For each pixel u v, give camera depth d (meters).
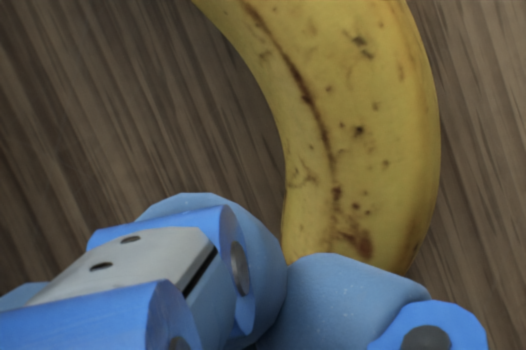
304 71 0.195
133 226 0.116
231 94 0.238
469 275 0.245
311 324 0.134
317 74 0.195
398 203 0.206
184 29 0.234
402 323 0.131
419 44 0.204
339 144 0.201
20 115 0.248
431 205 0.213
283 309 0.137
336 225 0.210
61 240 0.258
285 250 0.225
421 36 0.226
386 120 0.198
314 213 0.211
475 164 0.235
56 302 0.083
